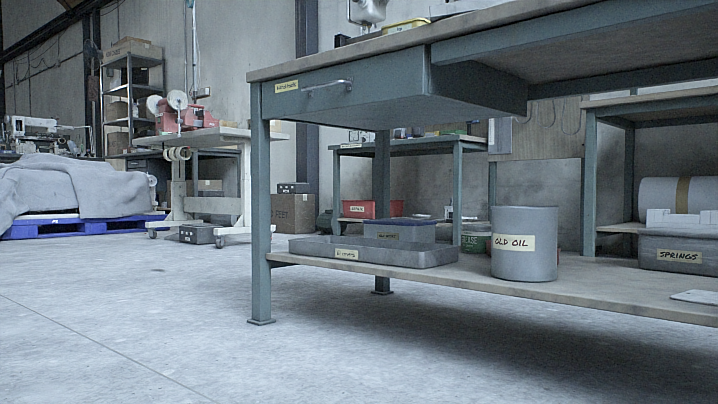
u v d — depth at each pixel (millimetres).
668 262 1076
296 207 4223
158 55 6401
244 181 3320
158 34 6564
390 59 1064
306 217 4315
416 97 1039
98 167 4805
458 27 940
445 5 958
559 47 1054
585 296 833
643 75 1230
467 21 927
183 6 6084
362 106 1150
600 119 2385
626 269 1118
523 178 3293
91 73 8065
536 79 1355
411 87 1029
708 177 2423
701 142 2652
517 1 862
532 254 949
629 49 1076
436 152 3591
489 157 3126
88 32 8033
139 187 4449
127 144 6530
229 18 5487
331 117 1393
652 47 1063
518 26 878
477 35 930
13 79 10771
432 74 1027
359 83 1125
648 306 768
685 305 774
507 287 918
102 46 7750
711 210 2199
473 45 936
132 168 5984
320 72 1209
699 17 884
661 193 2483
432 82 1028
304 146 4501
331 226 4017
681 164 2711
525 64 1193
